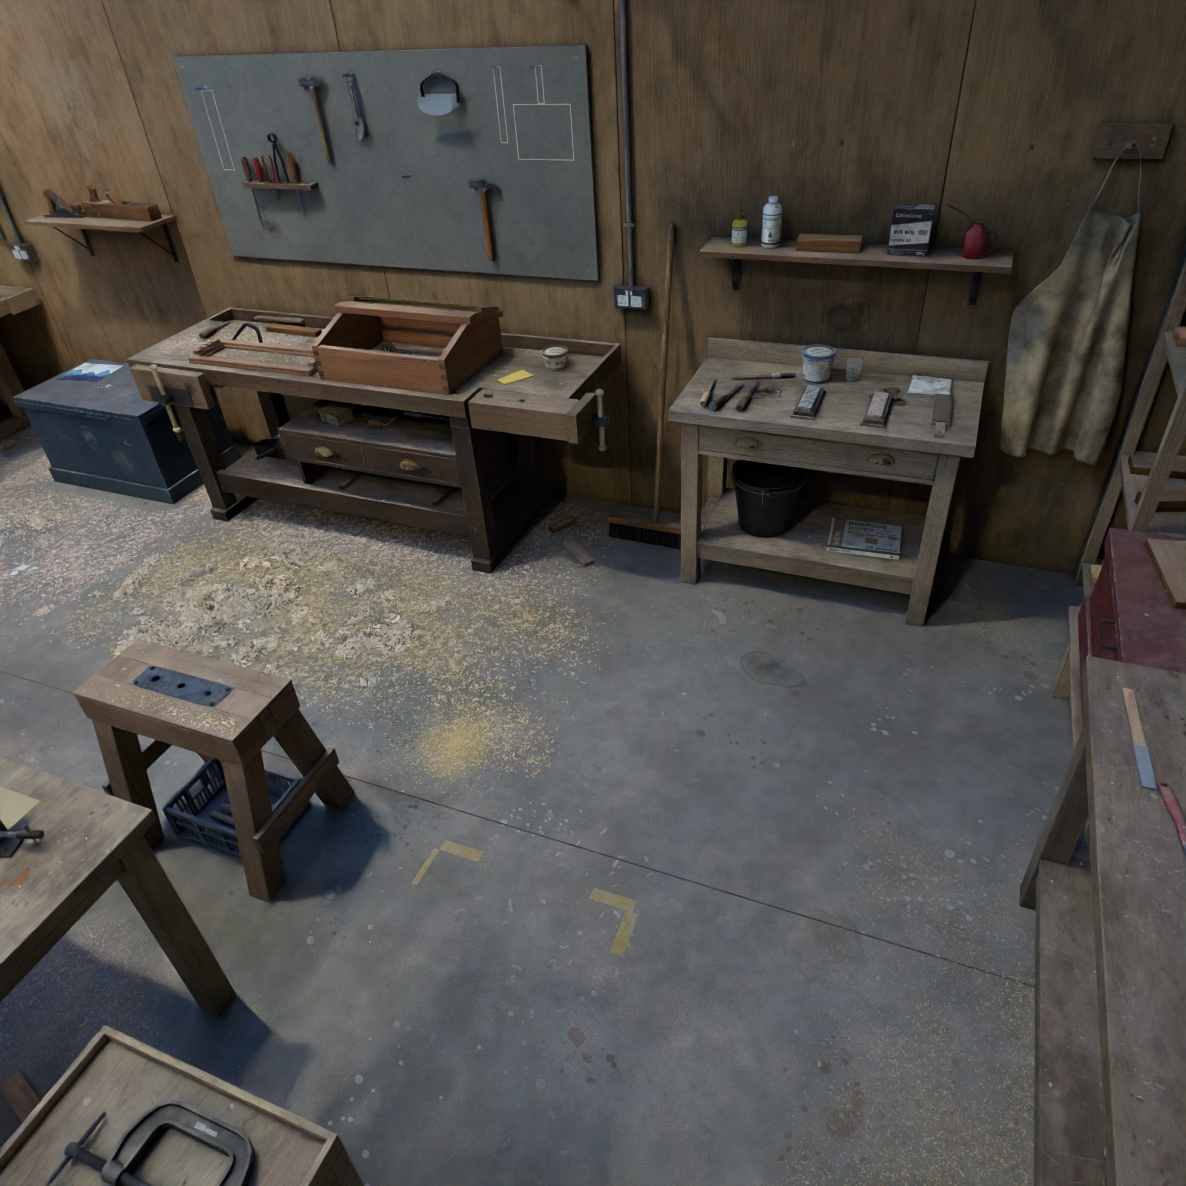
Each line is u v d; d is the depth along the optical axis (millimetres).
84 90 4208
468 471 3719
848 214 3245
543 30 3277
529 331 4046
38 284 5111
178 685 2574
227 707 2484
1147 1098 1318
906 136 3032
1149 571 2561
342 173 3919
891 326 3419
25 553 4394
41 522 4607
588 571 3973
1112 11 2645
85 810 2002
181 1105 1432
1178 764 1815
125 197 4492
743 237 3319
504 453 4116
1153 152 2788
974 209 3082
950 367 3376
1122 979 1464
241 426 5157
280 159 3957
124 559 4268
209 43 3820
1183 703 1950
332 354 3635
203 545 4353
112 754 2679
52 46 4134
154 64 3983
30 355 5513
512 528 4193
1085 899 2275
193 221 4415
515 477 4367
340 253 4170
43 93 4310
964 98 2907
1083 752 2126
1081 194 2939
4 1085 2280
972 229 3020
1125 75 2719
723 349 3684
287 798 2658
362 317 3884
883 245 3244
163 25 3854
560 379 3587
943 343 3383
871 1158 2033
